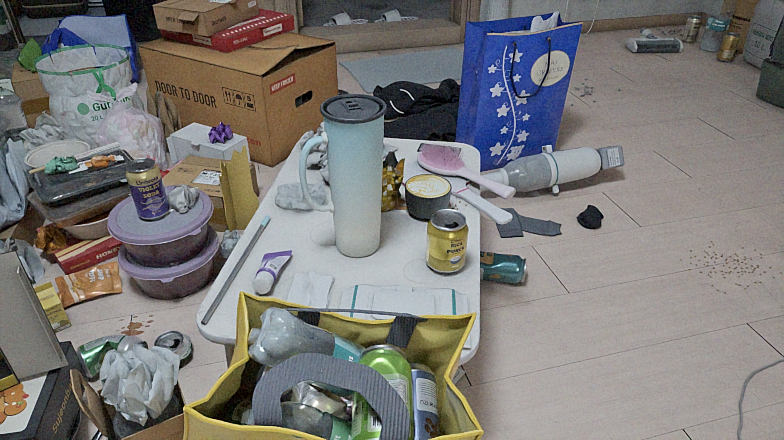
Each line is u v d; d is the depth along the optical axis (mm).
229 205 1395
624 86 2318
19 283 773
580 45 2761
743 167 1761
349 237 918
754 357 1122
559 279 1315
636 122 2030
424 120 1953
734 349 1140
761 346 1147
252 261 936
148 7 2694
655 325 1194
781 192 1639
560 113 1717
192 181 1467
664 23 3030
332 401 659
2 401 831
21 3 3013
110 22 2272
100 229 1351
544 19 1656
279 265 898
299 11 2650
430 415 626
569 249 1410
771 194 1630
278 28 1870
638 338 1163
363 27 2701
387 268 923
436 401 648
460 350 633
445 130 1832
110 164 1335
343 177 850
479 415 1008
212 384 1061
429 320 693
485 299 1258
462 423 569
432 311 800
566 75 1638
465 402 555
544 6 2802
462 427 569
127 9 2675
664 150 1852
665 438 971
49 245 1332
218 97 1711
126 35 2319
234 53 1726
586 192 1634
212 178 1480
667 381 1072
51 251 1328
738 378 1079
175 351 1078
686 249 1412
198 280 1256
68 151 1608
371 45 2661
